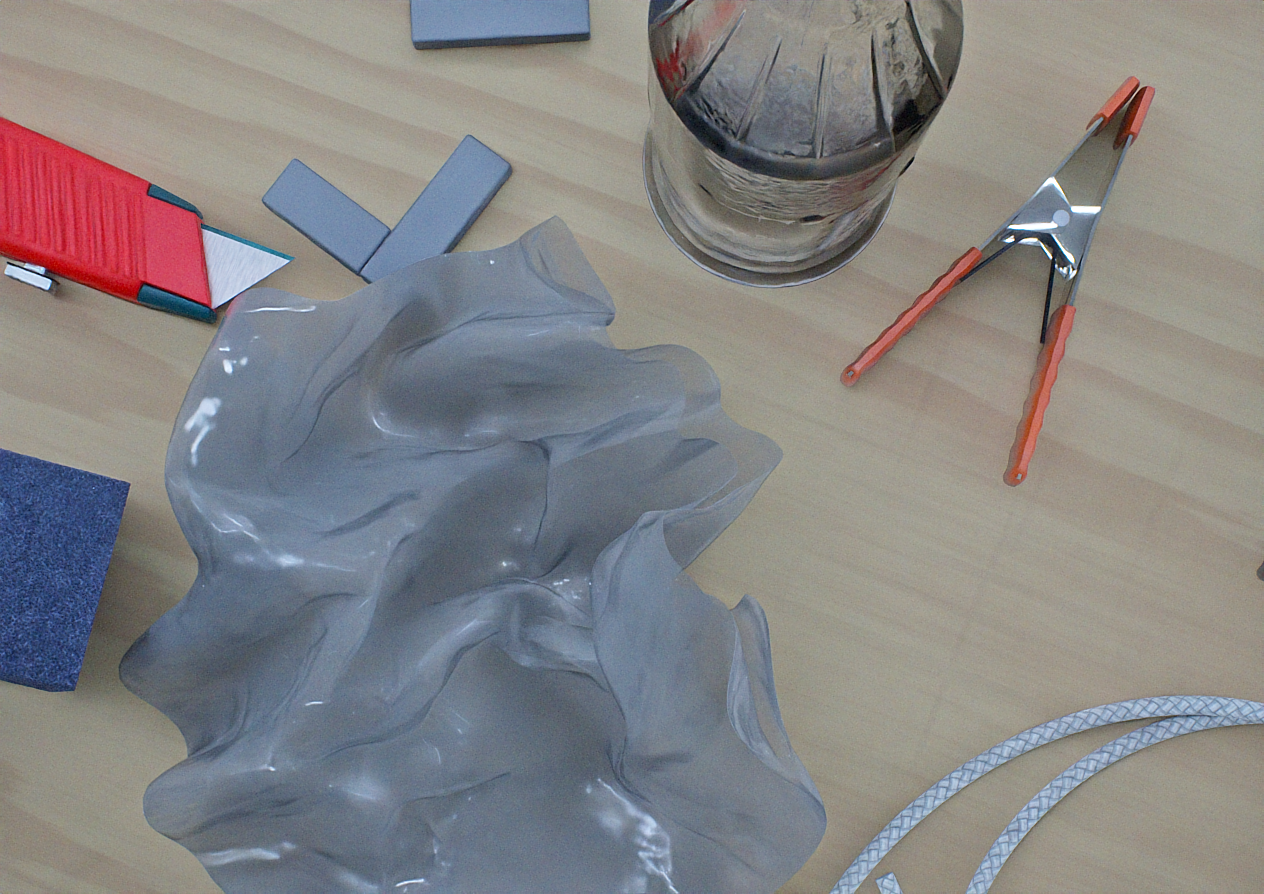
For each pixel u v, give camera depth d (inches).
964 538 22.86
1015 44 23.41
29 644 21.04
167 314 23.15
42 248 22.50
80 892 22.52
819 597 22.81
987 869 22.23
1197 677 22.70
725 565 22.84
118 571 22.87
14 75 23.42
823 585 22.82
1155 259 23.16
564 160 23.30
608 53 23.42
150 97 23.39
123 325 23.14
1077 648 22.74
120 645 22.78
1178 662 22.72
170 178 23.30
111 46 23.45
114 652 22.78
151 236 22.56
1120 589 22.80
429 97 23.38
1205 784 22.59
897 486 22.92
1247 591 22.79
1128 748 22.45
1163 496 22.90
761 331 23.10
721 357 23.07
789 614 22.79
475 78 23.40
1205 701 22.36
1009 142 23.30
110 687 22.74
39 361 23.10
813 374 23.05
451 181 22.96
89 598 21.26
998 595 22.80
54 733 22.69
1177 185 23.25
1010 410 23.00
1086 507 22.89
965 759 22.62
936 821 22.56
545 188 23.27
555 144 23.32
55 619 21.14
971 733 22.65
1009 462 22.69
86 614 21.23
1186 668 22.71
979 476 22.93
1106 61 23.39
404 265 22.87
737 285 23.15
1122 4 23.45
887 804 22.58
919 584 22.82
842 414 23.00
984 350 23.07
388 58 23.43
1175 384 23.02
